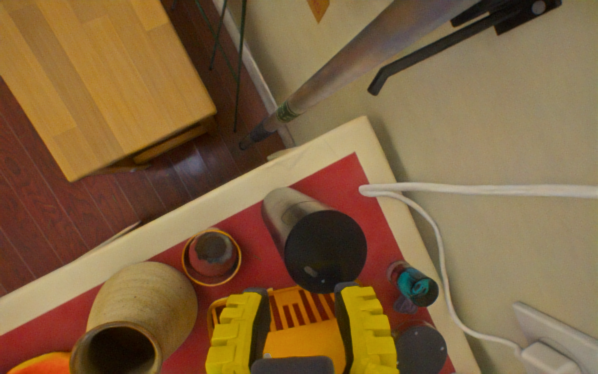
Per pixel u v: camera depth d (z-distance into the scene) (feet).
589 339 0.869
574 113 0.635
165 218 1.204
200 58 3.433
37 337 1.161
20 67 1.863
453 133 0.996
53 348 1.174
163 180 3.480
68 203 3.337
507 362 1.399
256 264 1.277
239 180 1.240
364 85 1.370
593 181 0.667
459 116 0.935
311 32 1.603
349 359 0.481
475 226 1.127
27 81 1.875
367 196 1.332
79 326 1.183
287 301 1.215
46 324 1.163
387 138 1.415
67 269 1.160
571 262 0.819
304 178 1.279
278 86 2.797
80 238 3.387
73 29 1.891
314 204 0.758
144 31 1.957
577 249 0.784
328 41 1.479
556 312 0.961
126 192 3.426
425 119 1.093
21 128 3.202
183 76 2.020
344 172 1.306
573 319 0.911
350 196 1.319
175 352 1.253
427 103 1.041
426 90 1.014
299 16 1.642
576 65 0.591
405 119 1.207
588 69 0.577
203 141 3.516
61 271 1.158
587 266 0.782
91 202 3.374
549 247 0.862
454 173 1.091
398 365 1.353
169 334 0.949
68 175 1.957
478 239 1.149
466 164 1.010
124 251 1.187
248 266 1.272
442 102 0.973
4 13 1.827
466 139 0.955
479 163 0.954
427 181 1.280
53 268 3.368
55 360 1.098
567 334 0.915
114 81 1.954
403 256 1.386
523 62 0.679
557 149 0.705
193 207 1.216
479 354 1.634
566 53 0.597
